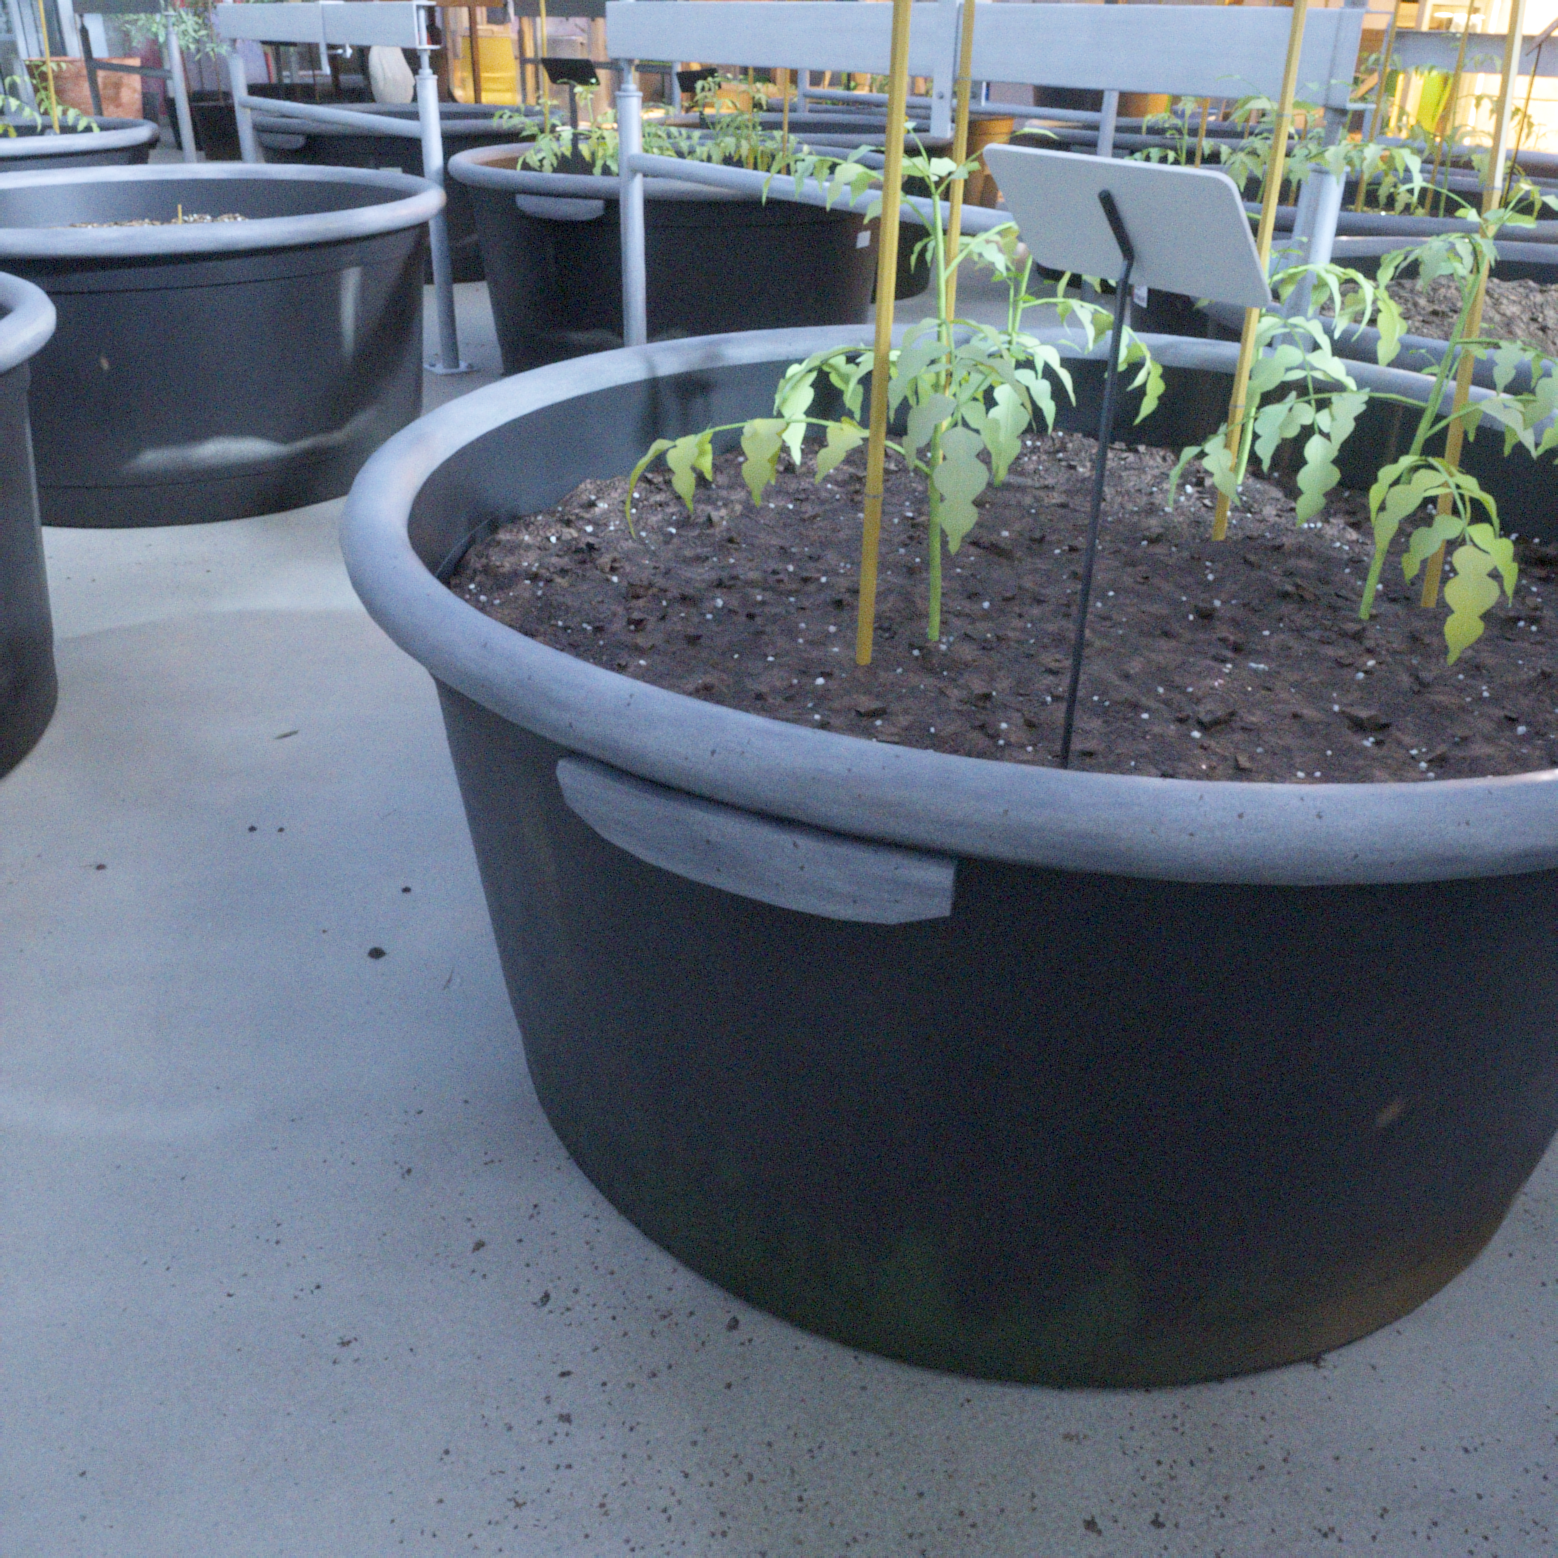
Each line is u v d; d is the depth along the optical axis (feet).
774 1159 2.114
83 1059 2.932
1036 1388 2.271
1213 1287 2.086
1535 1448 2.180
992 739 2.164
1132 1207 1.966
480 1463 2.132
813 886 1.614
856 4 4.900
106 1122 2.767
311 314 5.792
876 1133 1.981
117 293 5.347
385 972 3.222
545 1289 2.430
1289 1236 2.038
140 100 20.617
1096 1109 1.853
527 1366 2.290
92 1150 2.698
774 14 5.281
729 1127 2.131
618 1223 2.568
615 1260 2.491
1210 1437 2.194
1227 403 3.621
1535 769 2.132
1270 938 1.646
